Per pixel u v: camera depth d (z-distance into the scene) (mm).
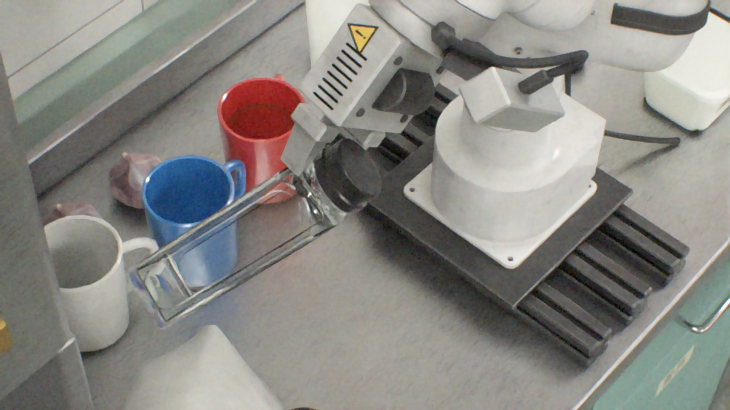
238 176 1260
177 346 1211
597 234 1288
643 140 1349
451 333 1226
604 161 1356
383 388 1189
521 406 1181
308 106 848
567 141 1220
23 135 1345
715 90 1320
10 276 780
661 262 1246
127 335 1217
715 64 1342
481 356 1212
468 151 1202
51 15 1270
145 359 1202
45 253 797
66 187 1320
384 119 877
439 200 1245
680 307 1279
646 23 1029
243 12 1408
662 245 1260
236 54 1436
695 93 1317
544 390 1191
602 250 1287
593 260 1243
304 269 1266
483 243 1236
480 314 1240
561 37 1060
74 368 886
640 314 1243
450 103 1245
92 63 1367
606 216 1266
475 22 828
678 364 1536
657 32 1030
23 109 1324
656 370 1462
